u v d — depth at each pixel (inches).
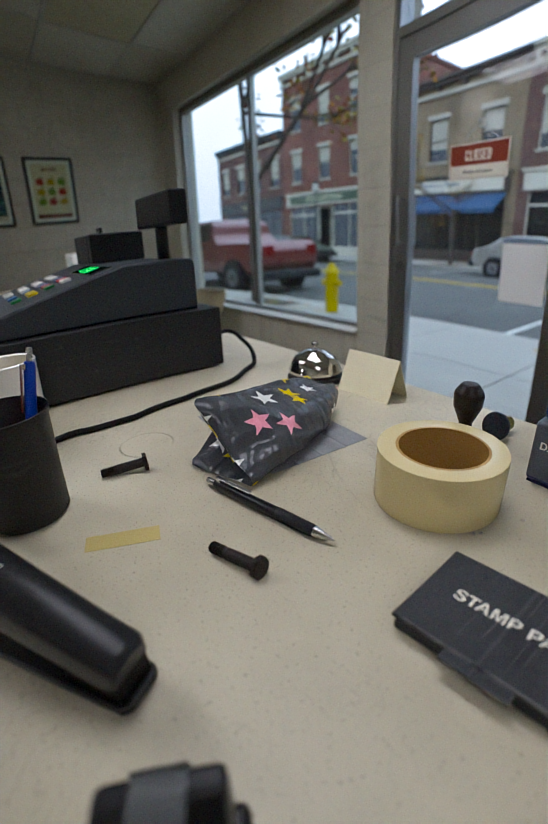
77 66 125.31
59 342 22.95
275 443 16.27
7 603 7.73
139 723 7.58
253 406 16.86
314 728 7.46
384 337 94.36
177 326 27.13
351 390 24.20
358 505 14.27
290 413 17.56
